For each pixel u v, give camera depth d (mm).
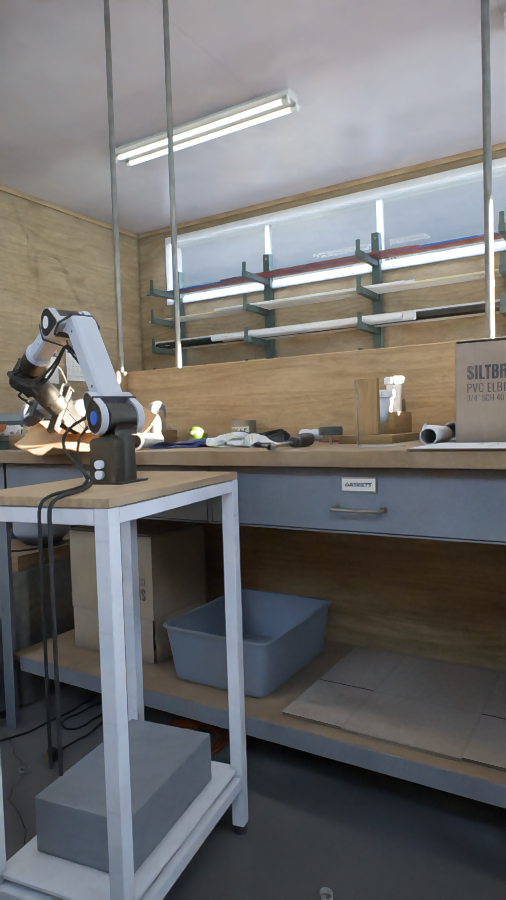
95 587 1866
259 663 1494
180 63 2931
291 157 4013
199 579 1936
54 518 939
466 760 1208
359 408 1508
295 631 1620
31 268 4539
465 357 1281
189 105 3319
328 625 1941
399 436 1503
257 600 1943
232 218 4996
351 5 2559
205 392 2144
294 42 2796
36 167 4044
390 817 1381
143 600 1766
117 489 1021
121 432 1140
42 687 2045
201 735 1284
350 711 1416
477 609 1697
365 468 1213
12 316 4396
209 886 1192
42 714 1933
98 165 4043
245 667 1516
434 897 1147
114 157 2317
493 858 1243
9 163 3970
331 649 1825
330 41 2797
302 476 1286
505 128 3700
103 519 901
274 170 4211
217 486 1235
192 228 5211
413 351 1753
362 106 3387
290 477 1302
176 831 1133
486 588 1682
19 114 3358
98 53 2833
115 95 3196
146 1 2496
